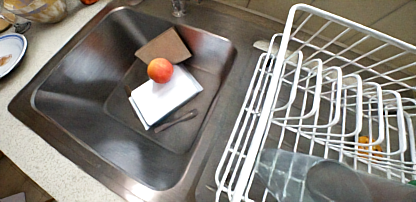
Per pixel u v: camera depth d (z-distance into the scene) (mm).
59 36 261
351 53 253
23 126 190
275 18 278
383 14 182
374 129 200
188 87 351
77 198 158
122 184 164
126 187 163
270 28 272
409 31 183
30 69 230
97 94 344
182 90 347
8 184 870
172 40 299
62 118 217
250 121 204
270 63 216
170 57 353
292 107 213
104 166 172
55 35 262
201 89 372
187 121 365
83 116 271
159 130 353
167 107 330
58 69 236
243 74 233
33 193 858
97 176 165
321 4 213
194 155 180
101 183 163
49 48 249
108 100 383
